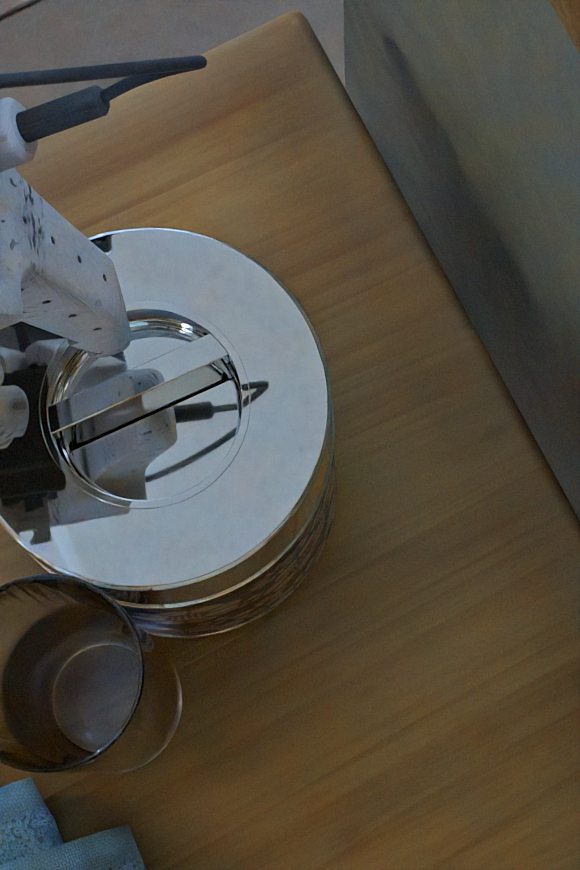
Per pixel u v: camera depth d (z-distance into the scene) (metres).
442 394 0.501
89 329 0.355
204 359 0.403
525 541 0.492
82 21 1.237
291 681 0.486
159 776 0.483
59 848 0.455
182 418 0.412
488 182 0.505
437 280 0.507
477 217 0.538
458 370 0.502
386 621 0.489
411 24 0.503
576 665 0.485
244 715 0.485
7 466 0.400
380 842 0.477
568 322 0.494
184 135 0.518
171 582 0.393
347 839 0.478
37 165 0.518
